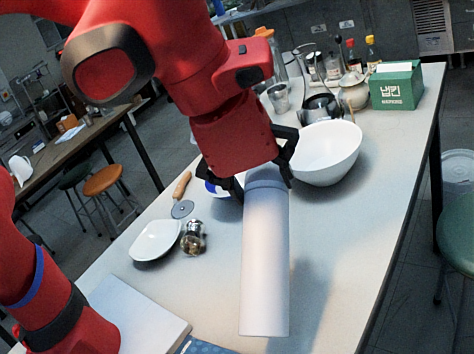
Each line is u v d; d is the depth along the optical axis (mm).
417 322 1156
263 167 523
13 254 436
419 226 1510
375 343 1168
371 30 2757
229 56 380
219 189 873
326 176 714
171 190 1061
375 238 596
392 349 1119
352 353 445
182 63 352
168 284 719
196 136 441
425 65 1064
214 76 365
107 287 758
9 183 514
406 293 1274
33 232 2590
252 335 431
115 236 2560
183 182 1026
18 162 1828
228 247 743
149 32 327
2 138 3560
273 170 521
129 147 4148
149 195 2888
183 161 3167
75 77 342
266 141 446
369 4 2642
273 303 444
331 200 731
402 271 1364
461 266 773
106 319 670
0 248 406
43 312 489
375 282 523
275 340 515
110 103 366
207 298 645
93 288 805
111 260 876
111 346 577
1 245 408
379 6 2600
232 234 774
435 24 2446
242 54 379
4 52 4032
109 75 340
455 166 1401
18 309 470
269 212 493
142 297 687
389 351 1118
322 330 496
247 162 468
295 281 596
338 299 529
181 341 576
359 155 819
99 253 2450
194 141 1020
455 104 2157
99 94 355
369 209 661
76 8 412
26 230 3402
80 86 349
